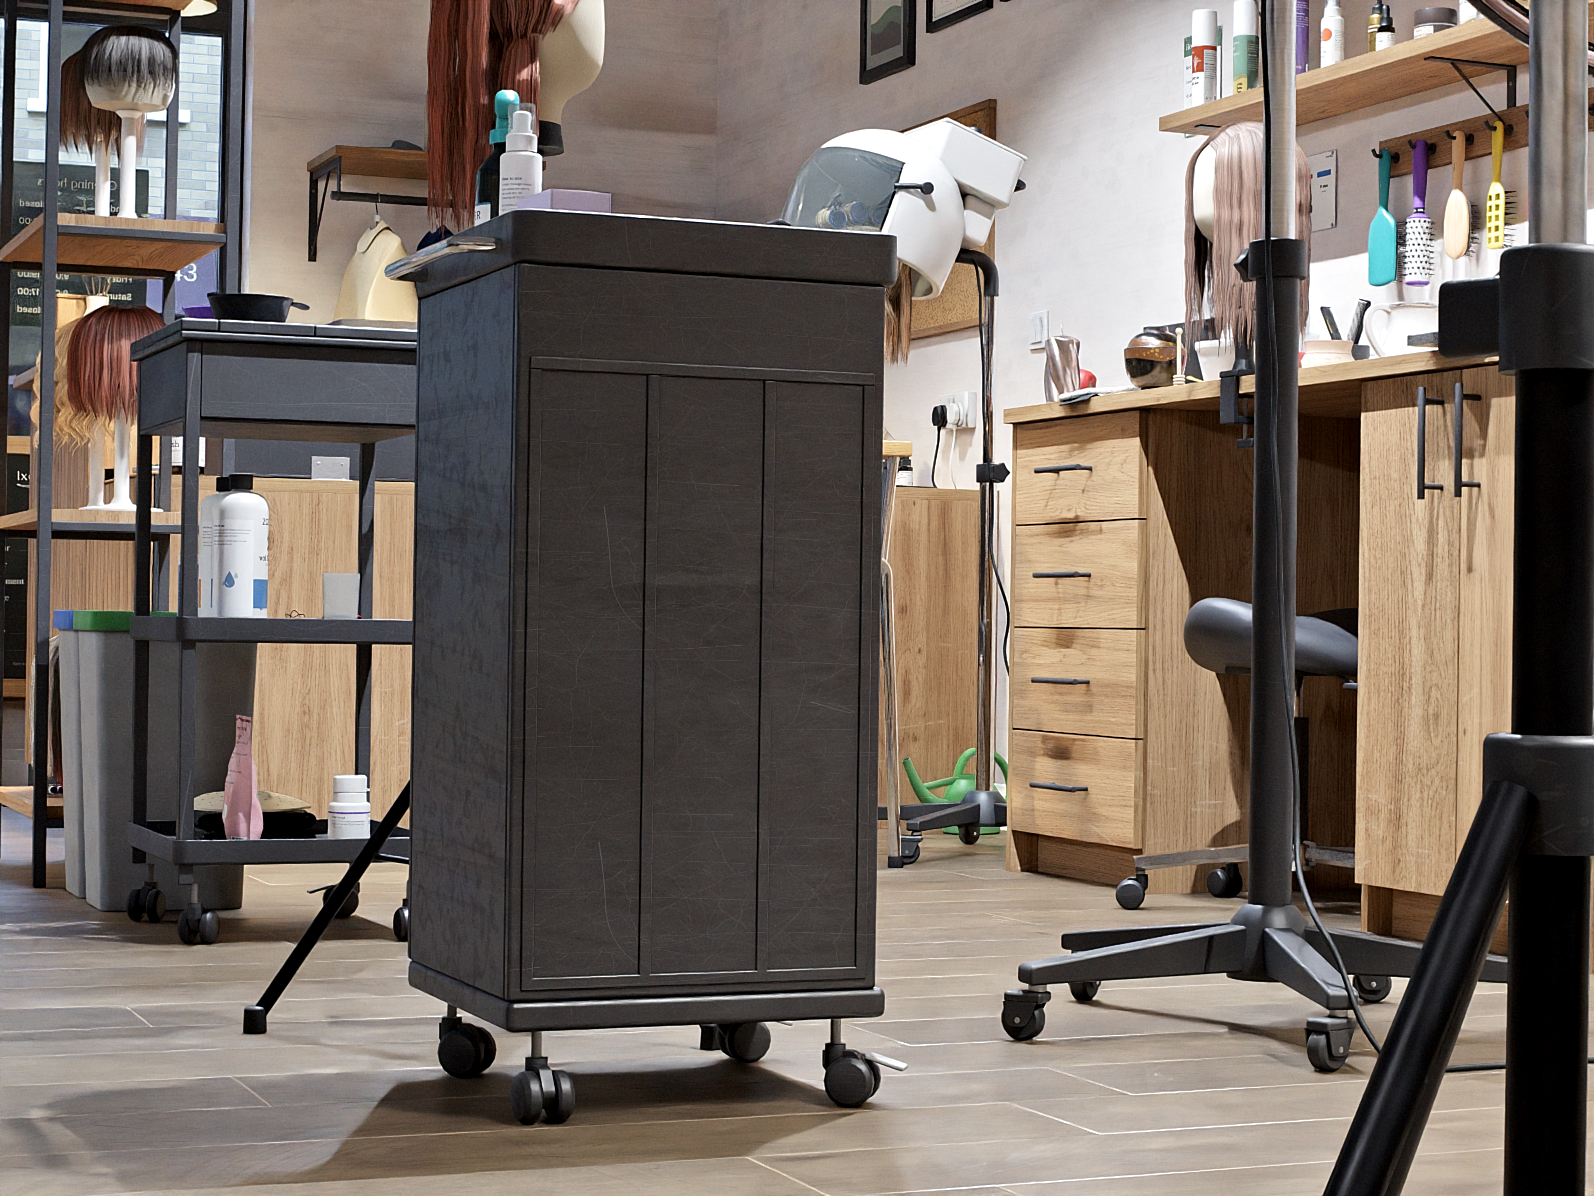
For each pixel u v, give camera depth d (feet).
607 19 27.809
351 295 26.391
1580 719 3.210
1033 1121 9.078
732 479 9.108
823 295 9.232
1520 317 3.215
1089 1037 10.966
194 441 13.526
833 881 9.239
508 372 8.918
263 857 13.623
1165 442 16.983
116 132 17.831
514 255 8.859
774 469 9.164
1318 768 17.387
